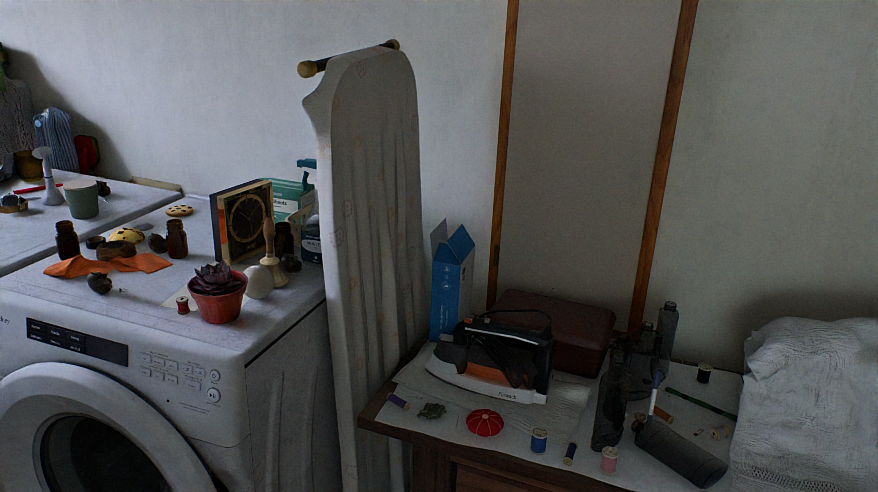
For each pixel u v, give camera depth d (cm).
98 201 203.1
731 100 158.8
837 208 158.7
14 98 232.5
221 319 141.2
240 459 138.5
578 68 165.5
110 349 141.0
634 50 159.4
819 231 161.8
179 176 229.2
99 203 201.7
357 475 171.1
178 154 226.0
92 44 223.0
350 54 149.3
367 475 178.4
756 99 156.9
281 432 152.2
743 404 146.1
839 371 136.3
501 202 187.2
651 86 160.8
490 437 144.6
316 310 157.4
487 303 200.2
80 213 188.8
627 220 174.2
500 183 185.3
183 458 135.5
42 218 189.8
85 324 142.6
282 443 153.5
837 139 153.8
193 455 137.0
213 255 172.7
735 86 157.5
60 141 232.7
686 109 163.1
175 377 136.1
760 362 139.1
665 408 155.9
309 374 159.7
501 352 156.1
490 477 145.3
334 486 184.4
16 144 236.7
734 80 157.1
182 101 217.7
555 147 174.4
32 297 150.2
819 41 148.5
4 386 148.0
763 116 157.6
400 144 171.9
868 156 152.7
